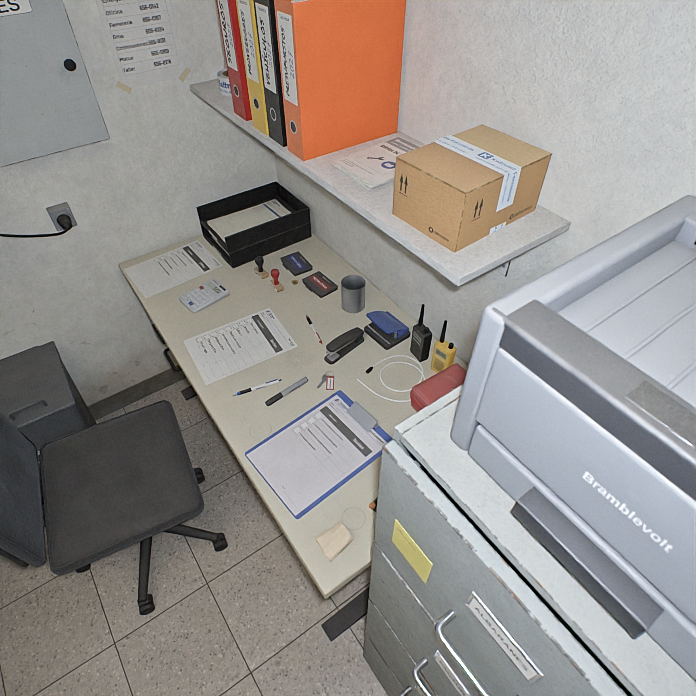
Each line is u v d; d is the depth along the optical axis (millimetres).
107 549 1342
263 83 1129
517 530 503
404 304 1595
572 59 813
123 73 1445
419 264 1432
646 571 396
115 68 1425
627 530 394
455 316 1395
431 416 603
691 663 393
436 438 581
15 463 1335
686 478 328
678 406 348
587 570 417
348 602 1662
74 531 1363
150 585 1698
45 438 1627
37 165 1456
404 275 1522
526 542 494
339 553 1054
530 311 421
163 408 1672
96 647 1562
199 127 1678
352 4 970
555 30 815
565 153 899
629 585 407
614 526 405
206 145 1732
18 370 1689
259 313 1591
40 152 1369
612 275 496
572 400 387
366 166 1079
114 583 1701
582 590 461
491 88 970
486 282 1227
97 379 2059
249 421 1295
